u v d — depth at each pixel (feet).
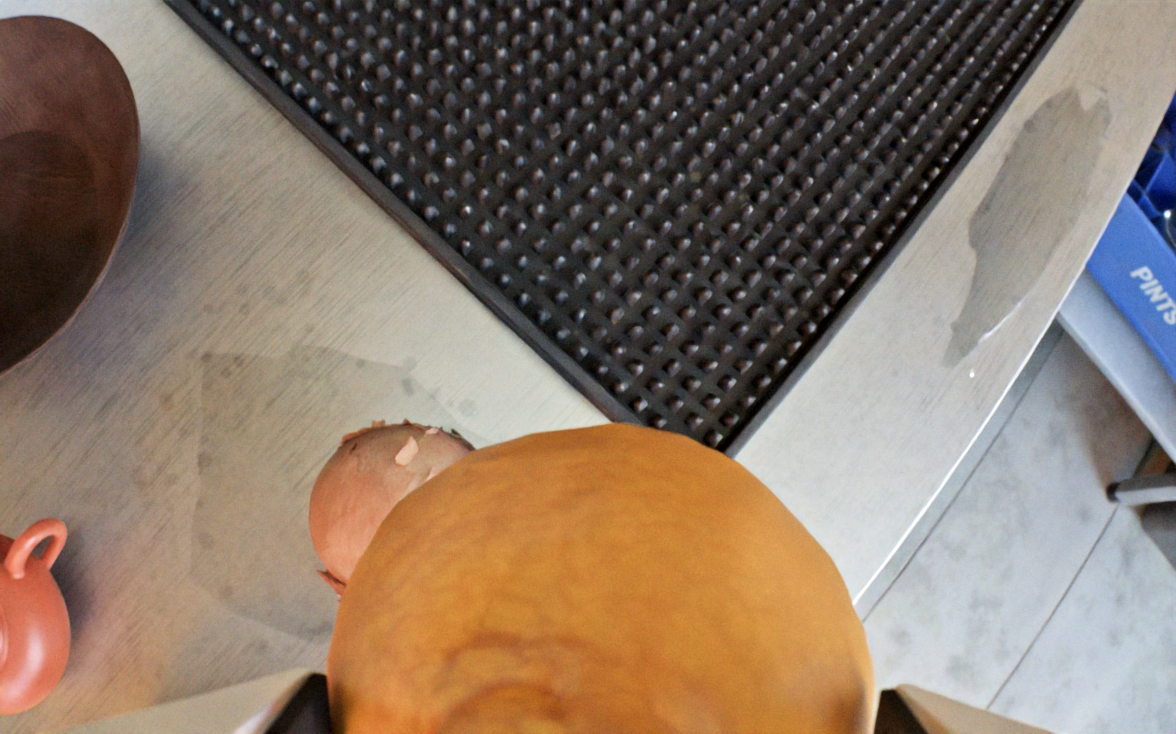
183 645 1.104
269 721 0.254
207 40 1.253
